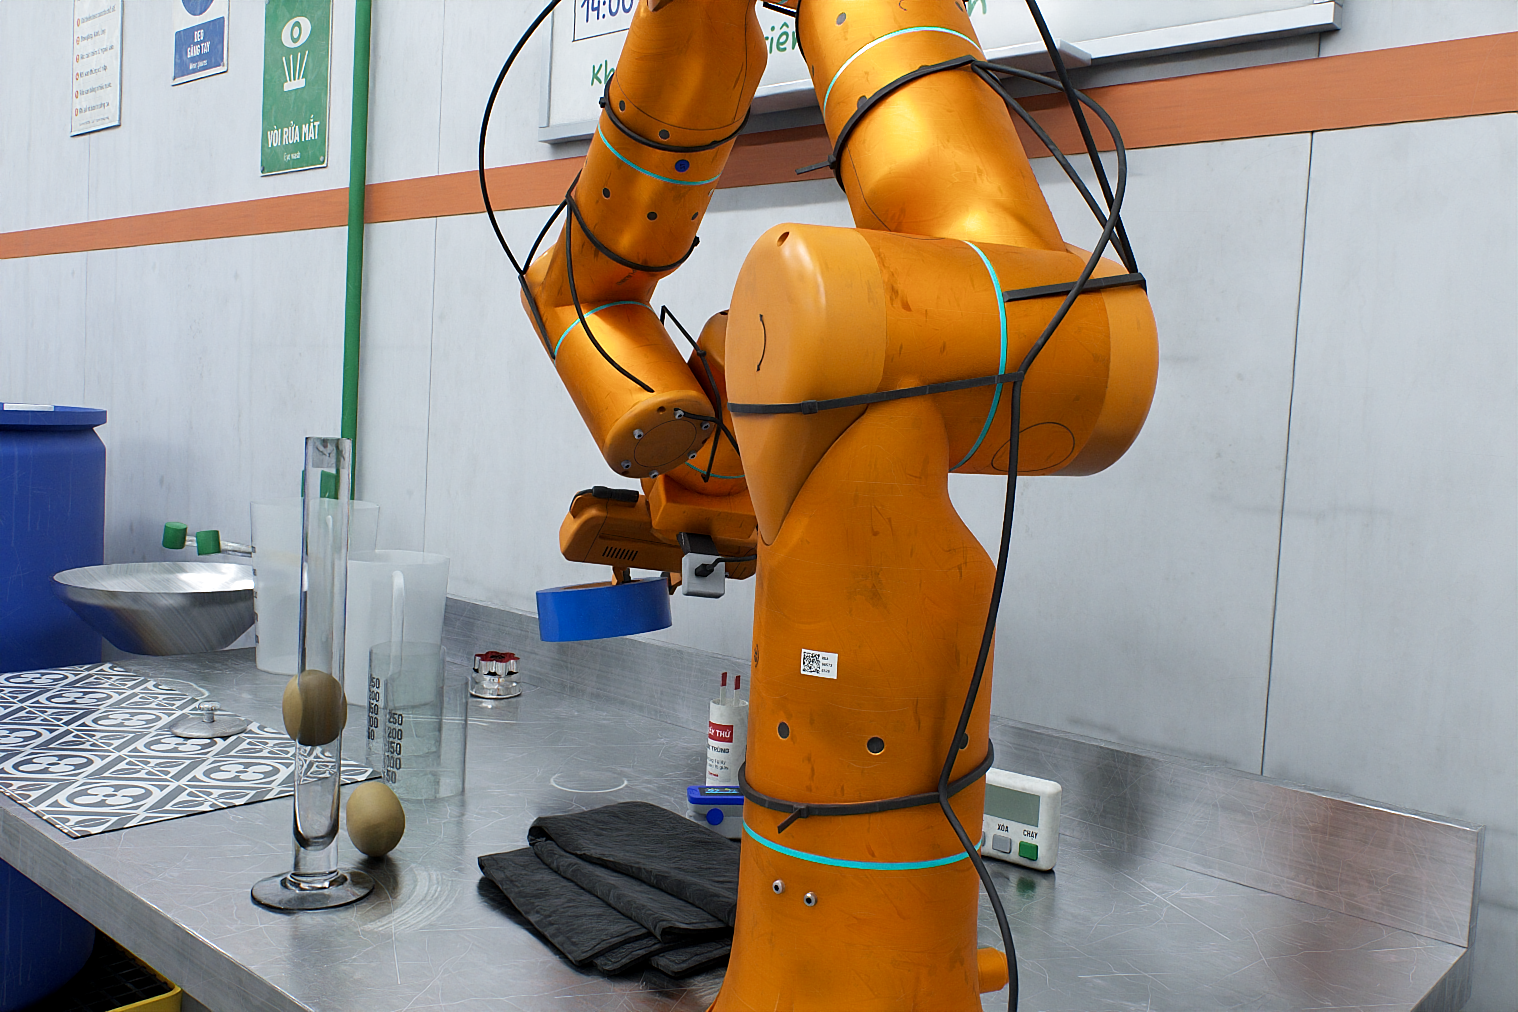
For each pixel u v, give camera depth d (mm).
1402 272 958
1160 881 968
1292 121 1008
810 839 623
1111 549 1112
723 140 983
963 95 723
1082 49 1103
